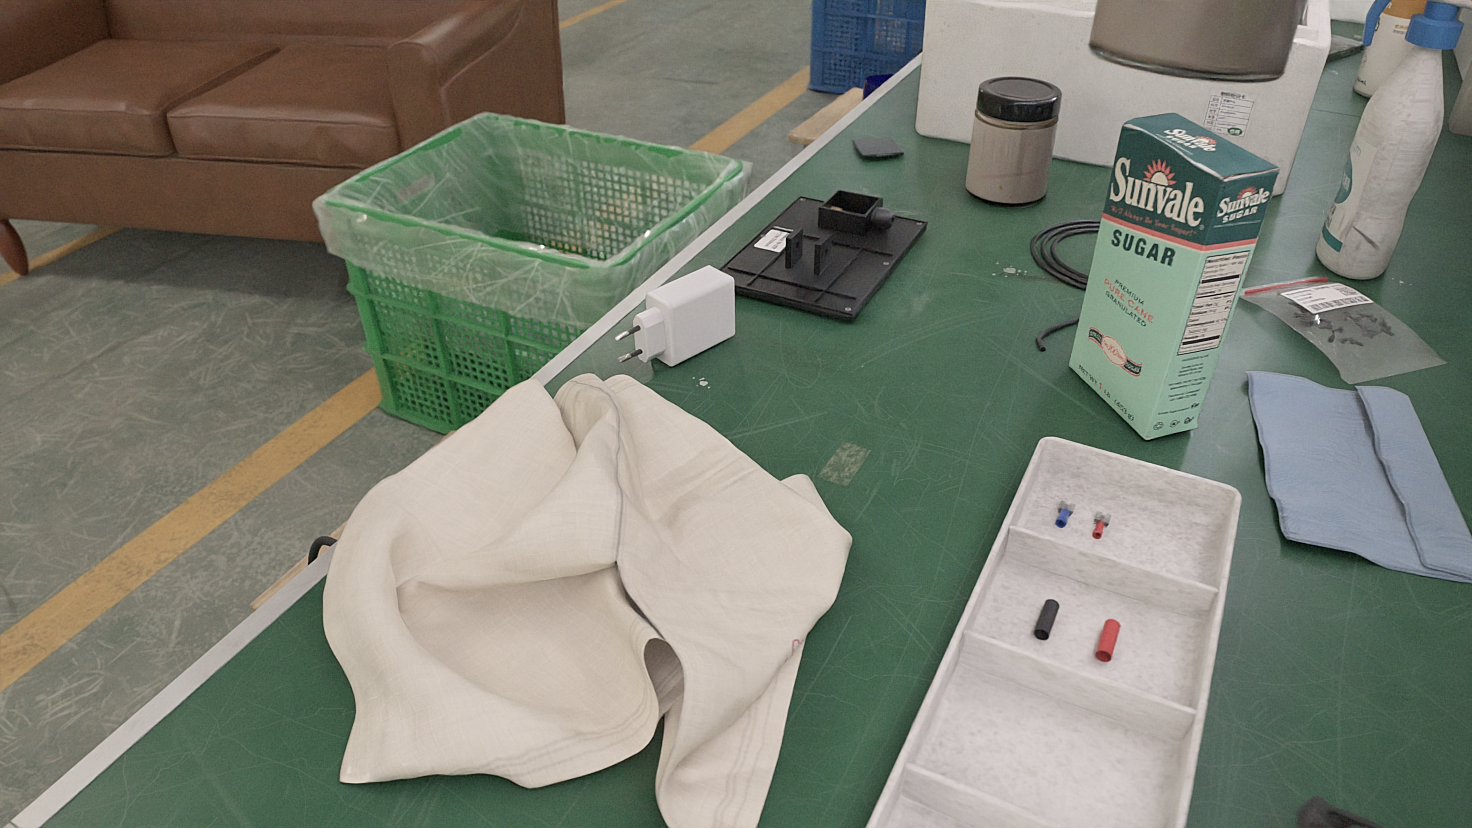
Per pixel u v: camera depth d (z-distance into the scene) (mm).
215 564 1582
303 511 1684
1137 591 496
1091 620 489
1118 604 497
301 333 2151
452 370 1742
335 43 2374
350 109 1951
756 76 3499
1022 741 434
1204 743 435
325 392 1968
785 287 751
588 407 564
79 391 1985
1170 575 483
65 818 410
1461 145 999
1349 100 1107
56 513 1685
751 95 3338
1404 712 445
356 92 2006
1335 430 612
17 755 1291
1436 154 979
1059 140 955
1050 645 477
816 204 868
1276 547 533
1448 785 413
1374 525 544
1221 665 470
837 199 851
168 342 2131
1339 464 582
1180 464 591
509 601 507
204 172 2064
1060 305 742
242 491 1727
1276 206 879
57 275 2394
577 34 3963
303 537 1632
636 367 682
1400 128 698
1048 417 630
